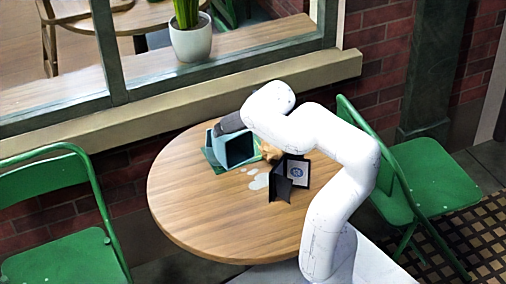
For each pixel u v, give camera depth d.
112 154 2.043
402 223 1.962
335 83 2.275
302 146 1.213
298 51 2.163
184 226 1.628
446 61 2.385
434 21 2.221
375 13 2.146
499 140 2.835
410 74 2.376
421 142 2.258
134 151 2.075
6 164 1.744
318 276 1.326
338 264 1.362
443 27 2.260
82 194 2.093
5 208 1.989
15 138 1.876
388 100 2.457
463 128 2.796
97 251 1.912
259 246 1.569
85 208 2.138
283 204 1.678
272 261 1.558
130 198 2.198
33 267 1.867
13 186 1.811
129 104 1.988
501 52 2.577
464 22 2.292
